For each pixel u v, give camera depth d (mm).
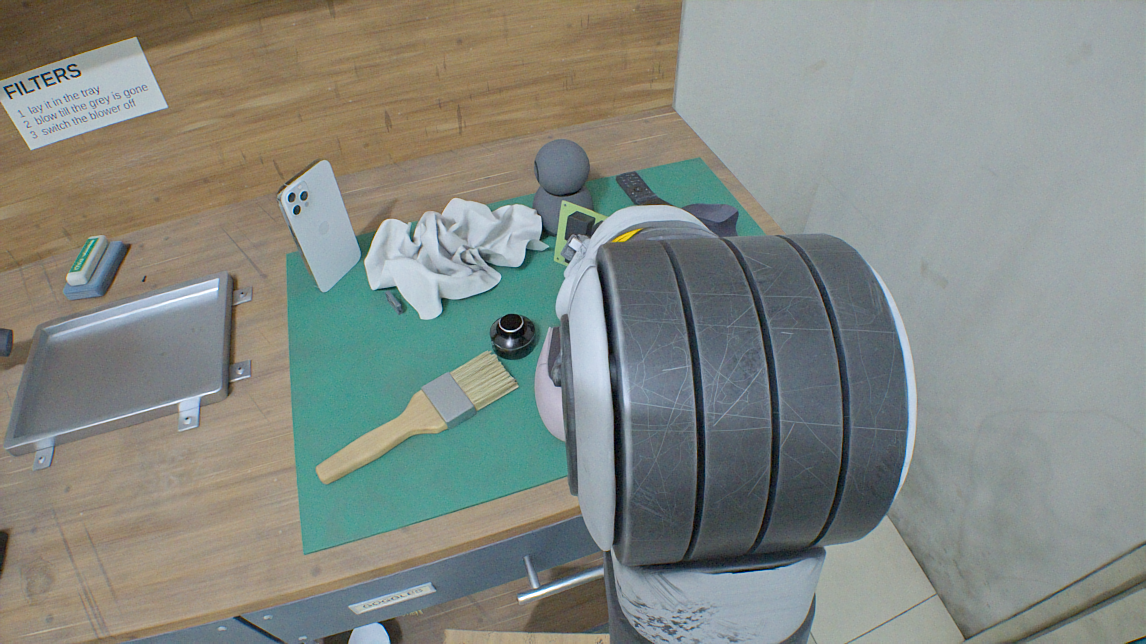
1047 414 873
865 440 102
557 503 554
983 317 970
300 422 610
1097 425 781
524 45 854
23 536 516
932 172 1002
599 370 106
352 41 765
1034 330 870
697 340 104
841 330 105
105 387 639
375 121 861
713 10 929
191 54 697
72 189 752
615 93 965
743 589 119
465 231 772
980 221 928
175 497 555
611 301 110
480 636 604
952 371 1073
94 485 560
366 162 904
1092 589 807
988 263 933
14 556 501
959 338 1037
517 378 645
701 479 103
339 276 745
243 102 768
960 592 1154
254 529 535
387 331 691
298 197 636
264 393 640
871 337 104
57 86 650
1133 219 664
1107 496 778
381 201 859
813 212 1380
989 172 883
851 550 1317
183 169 801
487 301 719
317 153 864
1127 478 739
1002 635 1025
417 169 910
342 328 695
